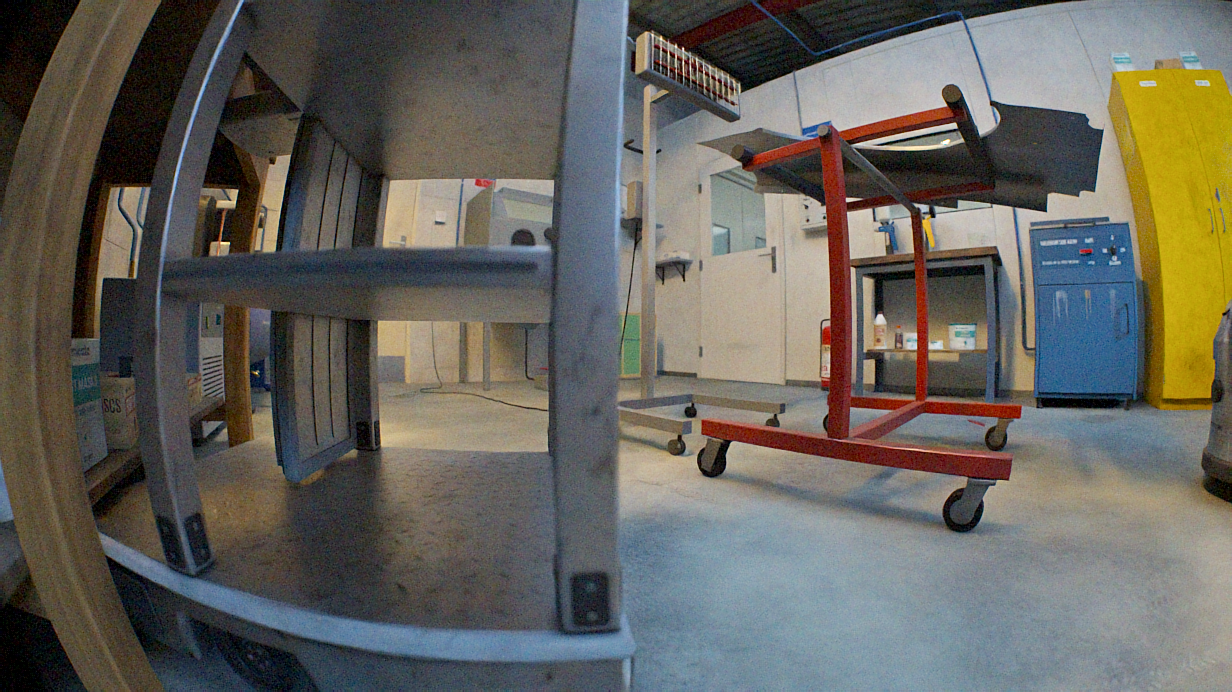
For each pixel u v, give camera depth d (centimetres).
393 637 21.1
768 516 79.6
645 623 45.6
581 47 25.5
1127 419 108.0
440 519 41.9
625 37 26.3
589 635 24.8
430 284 23.6
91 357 20.8
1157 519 36.3
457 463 63.9
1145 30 95.2
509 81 43.0
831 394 82.6
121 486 39.7
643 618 46.7
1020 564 44.0
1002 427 104.4
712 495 93.3
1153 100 92.2
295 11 22.9
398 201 294.6
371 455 62.4
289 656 20.1
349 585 25.5
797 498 88.6
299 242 43.9
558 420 24.9
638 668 36.9
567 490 24.9
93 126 9.6
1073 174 77.7
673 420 128.9
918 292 128.8
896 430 151.2
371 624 21.6
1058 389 153.7
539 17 32.4
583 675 23.6
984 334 224.4
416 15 29.0
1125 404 136.2
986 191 103.3
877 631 39.0
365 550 31.7
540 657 22.8
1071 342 149.1
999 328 213.7
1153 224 109.7
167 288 18.3
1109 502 51.3
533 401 239.4
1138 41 103.9
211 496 32.0
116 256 65.9
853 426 164.8
